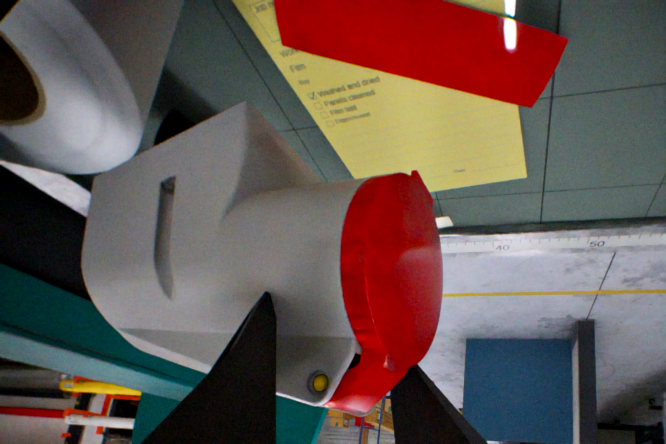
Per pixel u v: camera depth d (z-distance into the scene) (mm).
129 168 164
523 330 3228
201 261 137
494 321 3094
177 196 148
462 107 287
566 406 3205
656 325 2914
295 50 256
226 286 134
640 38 243
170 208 155
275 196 136
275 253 125
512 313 2919
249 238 129
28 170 391
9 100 193
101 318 315
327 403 128
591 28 240
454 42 242
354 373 128
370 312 117
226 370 84
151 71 189
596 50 252
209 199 141
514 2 230
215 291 137
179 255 141
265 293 126
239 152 141
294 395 129
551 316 2914
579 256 2124
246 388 84
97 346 313
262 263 127
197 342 150
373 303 118
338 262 116
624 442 7335
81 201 435
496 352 3440
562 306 2736
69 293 292
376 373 129
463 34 238
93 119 187
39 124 191
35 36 147
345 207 119
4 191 264
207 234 137
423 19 231
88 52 155
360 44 248
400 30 238
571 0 227
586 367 2852
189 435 65
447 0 222
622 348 3447
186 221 143
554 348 3342
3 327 254
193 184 146
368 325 120
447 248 471
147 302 151
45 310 277
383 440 8272
